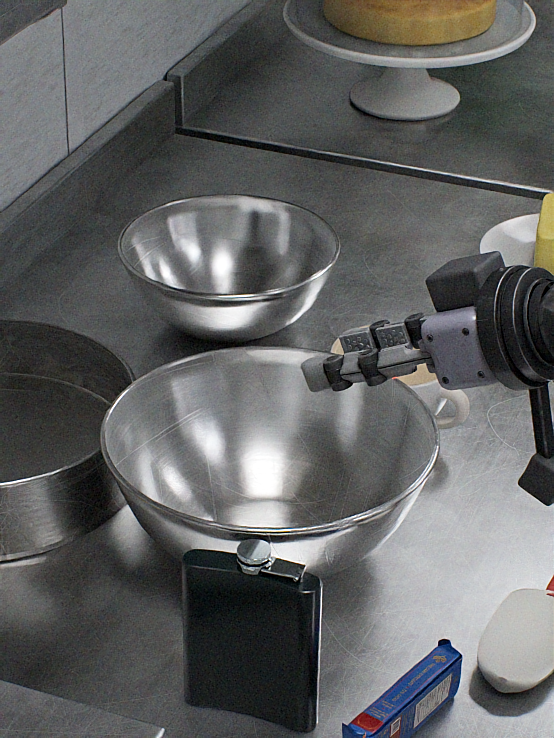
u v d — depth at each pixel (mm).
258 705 1260
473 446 1553
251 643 1236
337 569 1343
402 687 1241
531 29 2077
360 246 1855
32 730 1133
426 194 1957
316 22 2093
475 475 1517
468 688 1296
